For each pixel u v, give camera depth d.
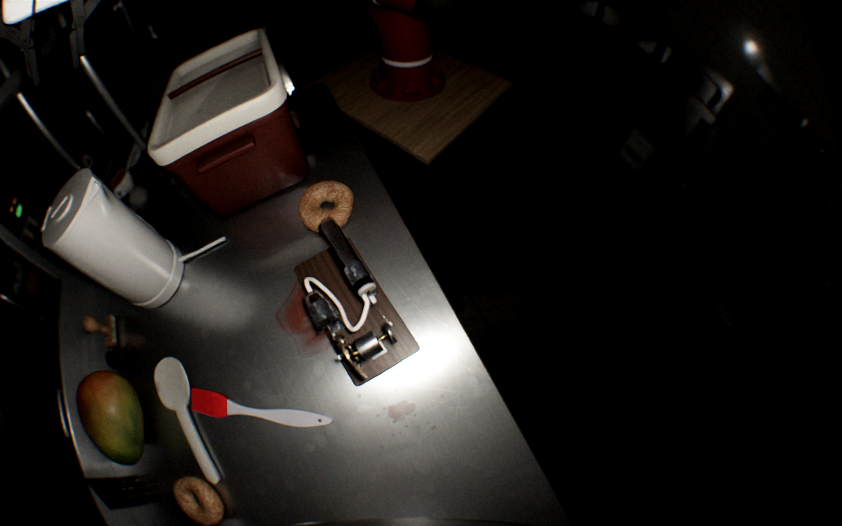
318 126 0.546
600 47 0.966
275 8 3.706
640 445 0.594
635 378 0.806
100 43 2.794
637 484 0.457
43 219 0.439
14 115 0.971
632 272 1.099
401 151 0.628
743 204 0.526
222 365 0.307
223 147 0.335
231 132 0.321
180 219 0.448
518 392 0.903
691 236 1.005
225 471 0.217
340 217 0.401
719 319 0.688
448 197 1.145
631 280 1.077
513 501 0.184
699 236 0.992
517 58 1.848
